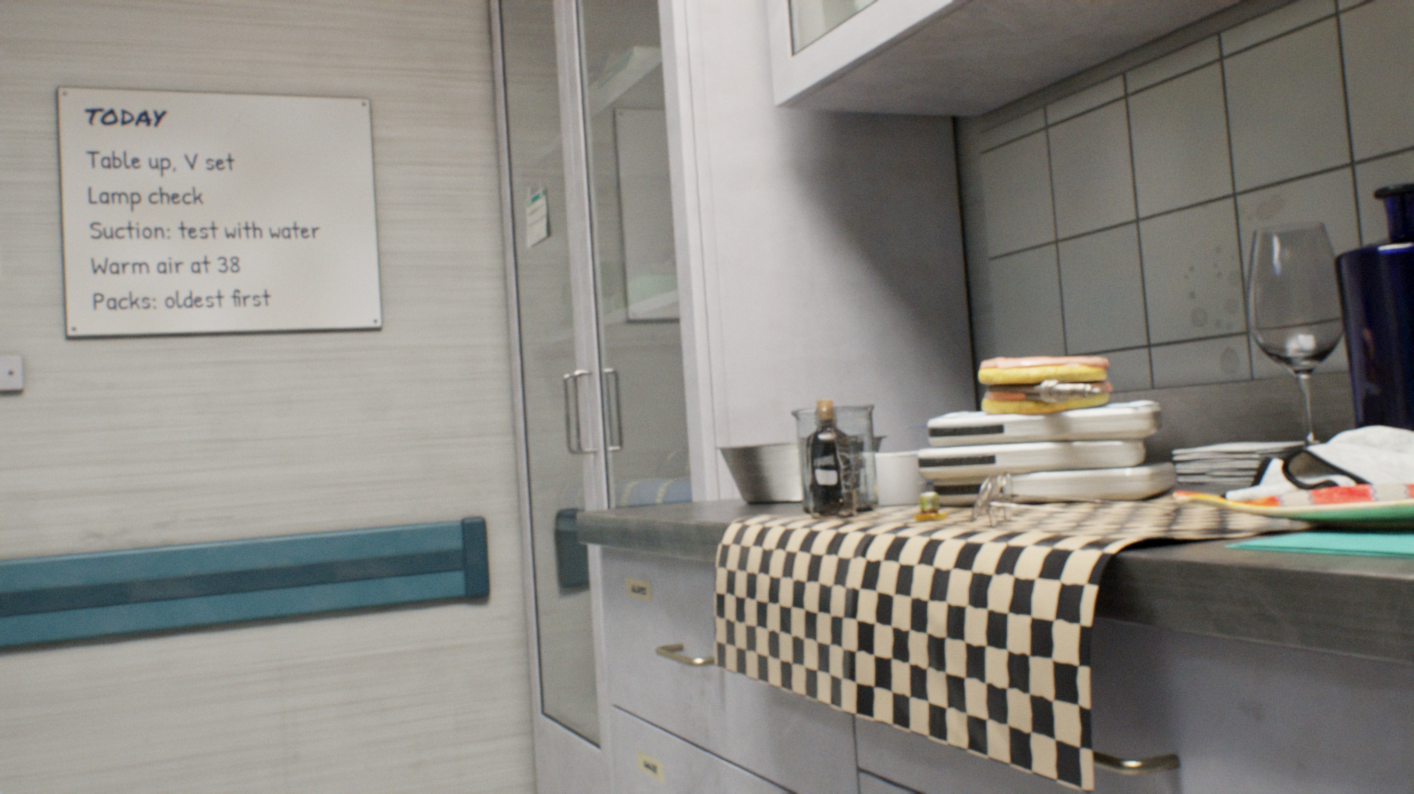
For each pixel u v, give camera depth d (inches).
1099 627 29.41
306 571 94.64
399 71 101.35
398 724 97.14
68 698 88.92
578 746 89.15
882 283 71.98
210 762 91.99
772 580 40.77
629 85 75.81
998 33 57.16
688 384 68.62
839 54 61.14
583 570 87.49
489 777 99.38
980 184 72.97
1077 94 64.75
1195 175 57.76
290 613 94.10
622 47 76.65
